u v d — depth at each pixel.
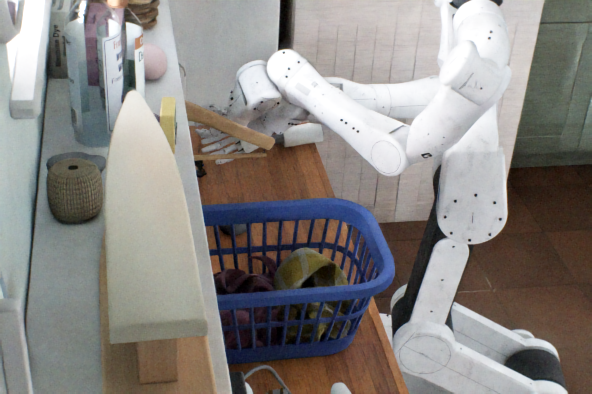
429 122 1.861
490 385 2.410
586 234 3.838
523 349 2.559
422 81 2.254
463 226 2.152
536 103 4.020
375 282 1.700
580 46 3.905
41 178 1.431
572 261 3.678
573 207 4.000
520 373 2.487
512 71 3.540
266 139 2.042
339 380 1.776
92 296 1.210
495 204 2.116
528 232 3.826
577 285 3.553
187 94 3.286
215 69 3.253
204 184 2.309
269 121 2.191
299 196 2.289
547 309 3.425
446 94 1.797
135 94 1.398
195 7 3.118
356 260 1.899
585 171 4.253
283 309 1.863
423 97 2.217
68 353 1.122
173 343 1.039
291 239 2.140
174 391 1.058
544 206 3.993
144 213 1.145
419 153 1.908
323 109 2.013
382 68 3.440
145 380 1.060
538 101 4.016
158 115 1.579
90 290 1.220
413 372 2.397
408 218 3.831
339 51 3.371
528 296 3.481
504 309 3.411
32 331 1.150
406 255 3.647
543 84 3.974
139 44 1.557
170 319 0.988
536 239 3.788
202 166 2.323
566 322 3.370
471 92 1.774
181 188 1.197
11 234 1.087
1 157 1.033
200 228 1.348
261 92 2.039
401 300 2.455
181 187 1.199
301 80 2.028
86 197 1.313
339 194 3.711
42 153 1.491
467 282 3.529
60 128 1.559
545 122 4.081
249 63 2.067
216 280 1.872
